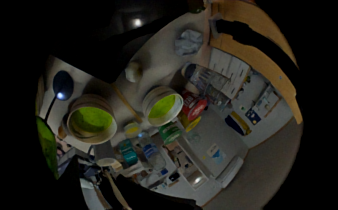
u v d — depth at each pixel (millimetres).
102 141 155
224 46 855
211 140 1933
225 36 729
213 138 1961
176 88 313
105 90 158
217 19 143
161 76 236
